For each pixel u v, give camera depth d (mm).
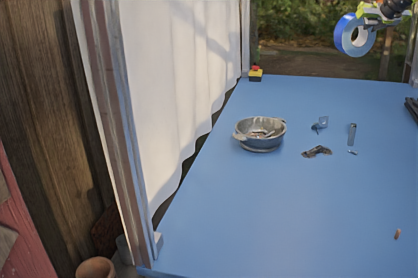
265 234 741
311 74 4206
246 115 1363
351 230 729
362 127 1212
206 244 723
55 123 1039
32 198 946
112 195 1454
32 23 888
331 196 850
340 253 669
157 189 838
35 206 960
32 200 946
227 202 856
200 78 1124
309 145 1108
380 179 901
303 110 1384
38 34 919
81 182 1209
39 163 973
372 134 1156
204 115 1194
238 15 1738
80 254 1195
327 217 777
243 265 662
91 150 1246
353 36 6574
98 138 1311
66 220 1115
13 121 855
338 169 964
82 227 1225
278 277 627
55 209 1060
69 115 1111
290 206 826
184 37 931
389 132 1162
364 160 1000
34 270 608
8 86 825
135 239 633
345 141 1119
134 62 676
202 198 877
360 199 829
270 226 764
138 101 710
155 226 1454
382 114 1312
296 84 1701
